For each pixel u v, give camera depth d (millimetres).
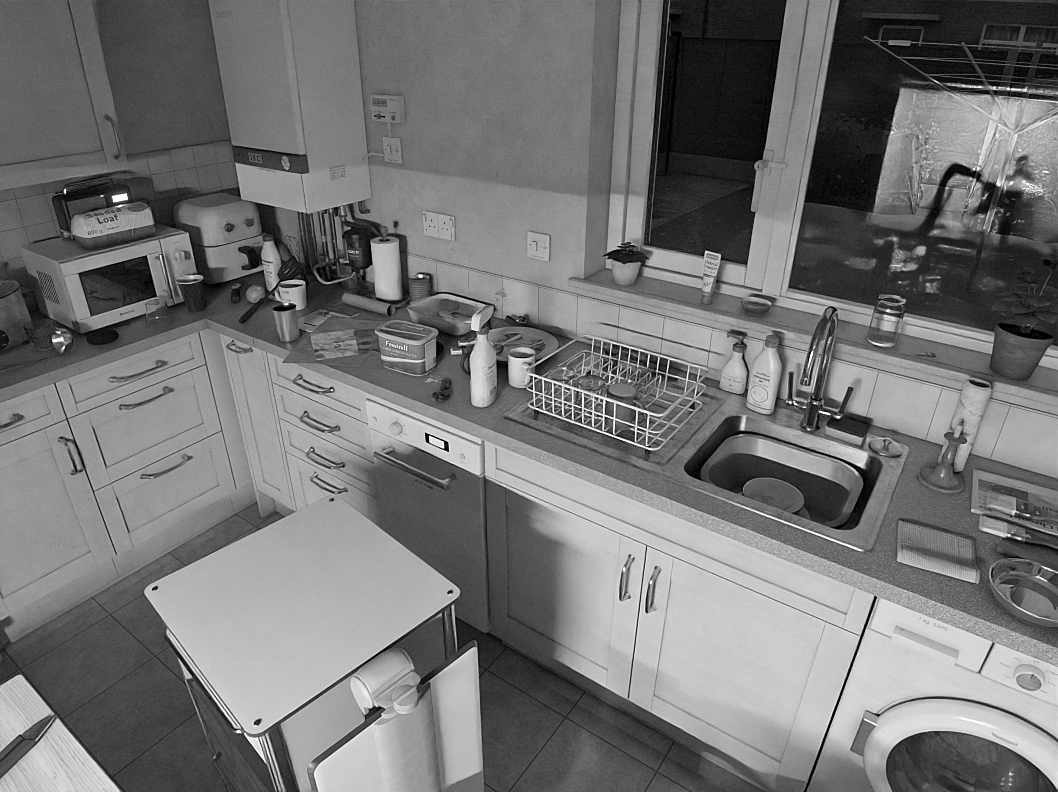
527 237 2210
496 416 1814
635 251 2088
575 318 2227
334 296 2598
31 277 2317
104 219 2238
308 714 1110
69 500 2211
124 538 2405
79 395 2148
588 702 2081
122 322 2356
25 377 1978
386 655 1138
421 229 2480
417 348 1966
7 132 1991
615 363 2102
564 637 1984
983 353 1696
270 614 1236
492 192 2232
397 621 1229
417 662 1284
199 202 2636
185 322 2360
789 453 1752
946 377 1617
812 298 1915
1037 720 1270
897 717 1411
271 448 2576
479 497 1927
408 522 2187
